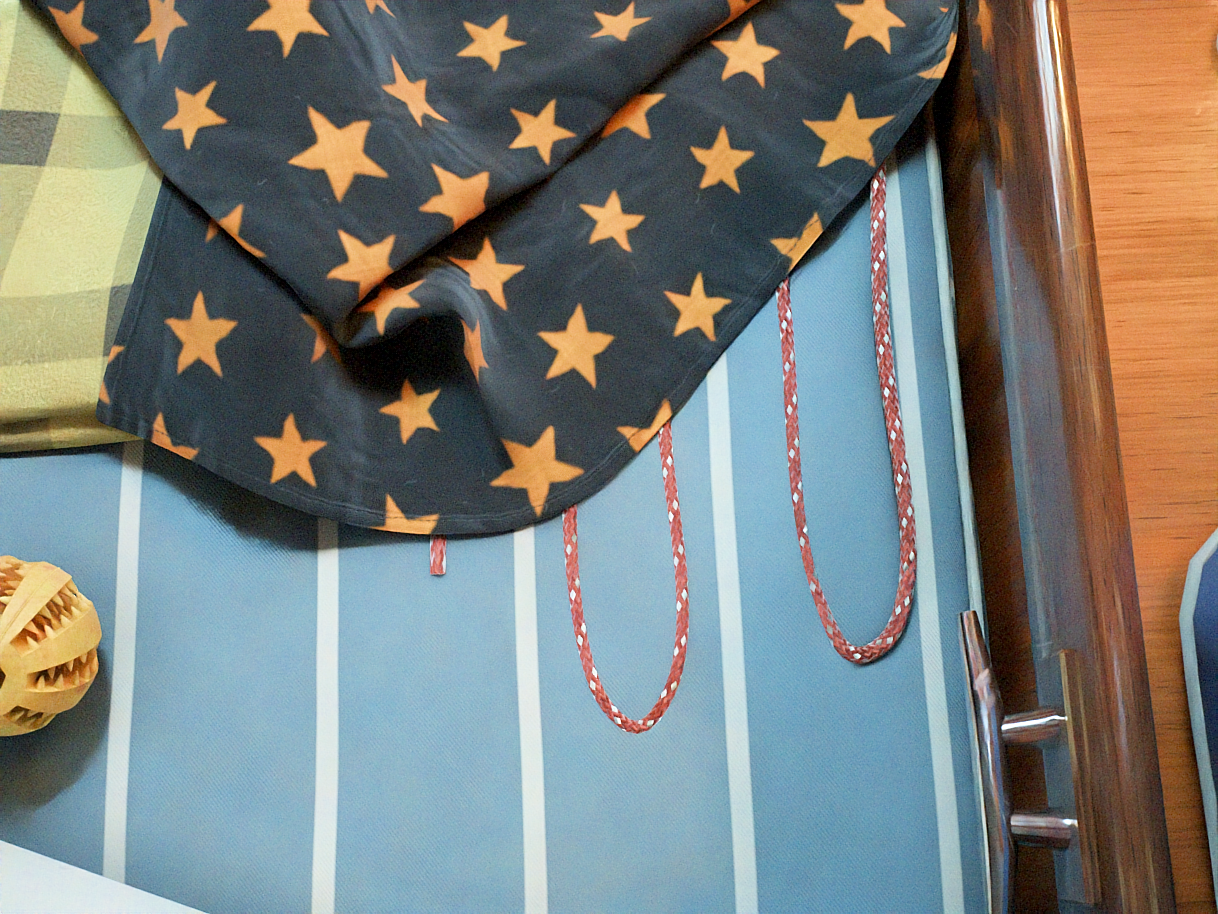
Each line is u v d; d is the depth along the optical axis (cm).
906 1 71.1
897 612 63.7
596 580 64.1
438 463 65.2
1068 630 50.7
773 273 67.1
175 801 62.0
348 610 64.1
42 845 61.7
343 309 62.3
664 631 63.6
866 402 66.6
